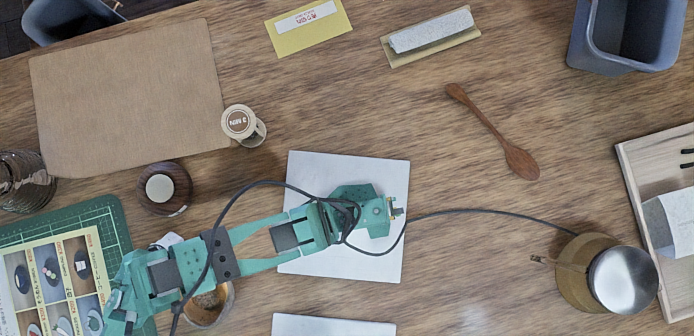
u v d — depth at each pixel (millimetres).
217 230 561
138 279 546
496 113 866
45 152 833
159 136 858
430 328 843
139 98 862
